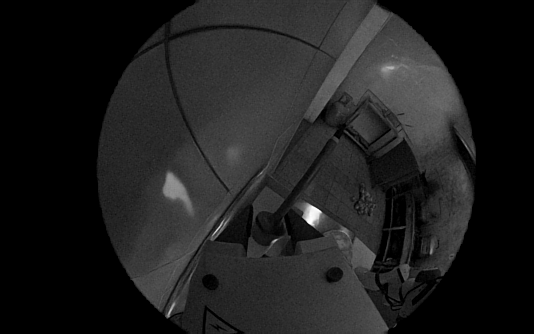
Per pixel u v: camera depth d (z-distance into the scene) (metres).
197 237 0.165
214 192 0.152
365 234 1.126
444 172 0.597
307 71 0.145
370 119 1.547
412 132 1.087
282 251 0.319
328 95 1.161
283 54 0.073
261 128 0.169
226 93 0.064
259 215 0.090
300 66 0.116
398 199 1.496
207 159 0.095
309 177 0.084
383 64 0.713
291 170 1.169
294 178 1.141
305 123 1.589
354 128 1.878
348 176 1.427
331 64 0.208
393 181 1.316
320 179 1.243
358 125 1.783
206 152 0.087
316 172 0.084
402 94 0.837
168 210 0.063
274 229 0.082
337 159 1.486
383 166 1.363
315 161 0.085
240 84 0.068
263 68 0.073
